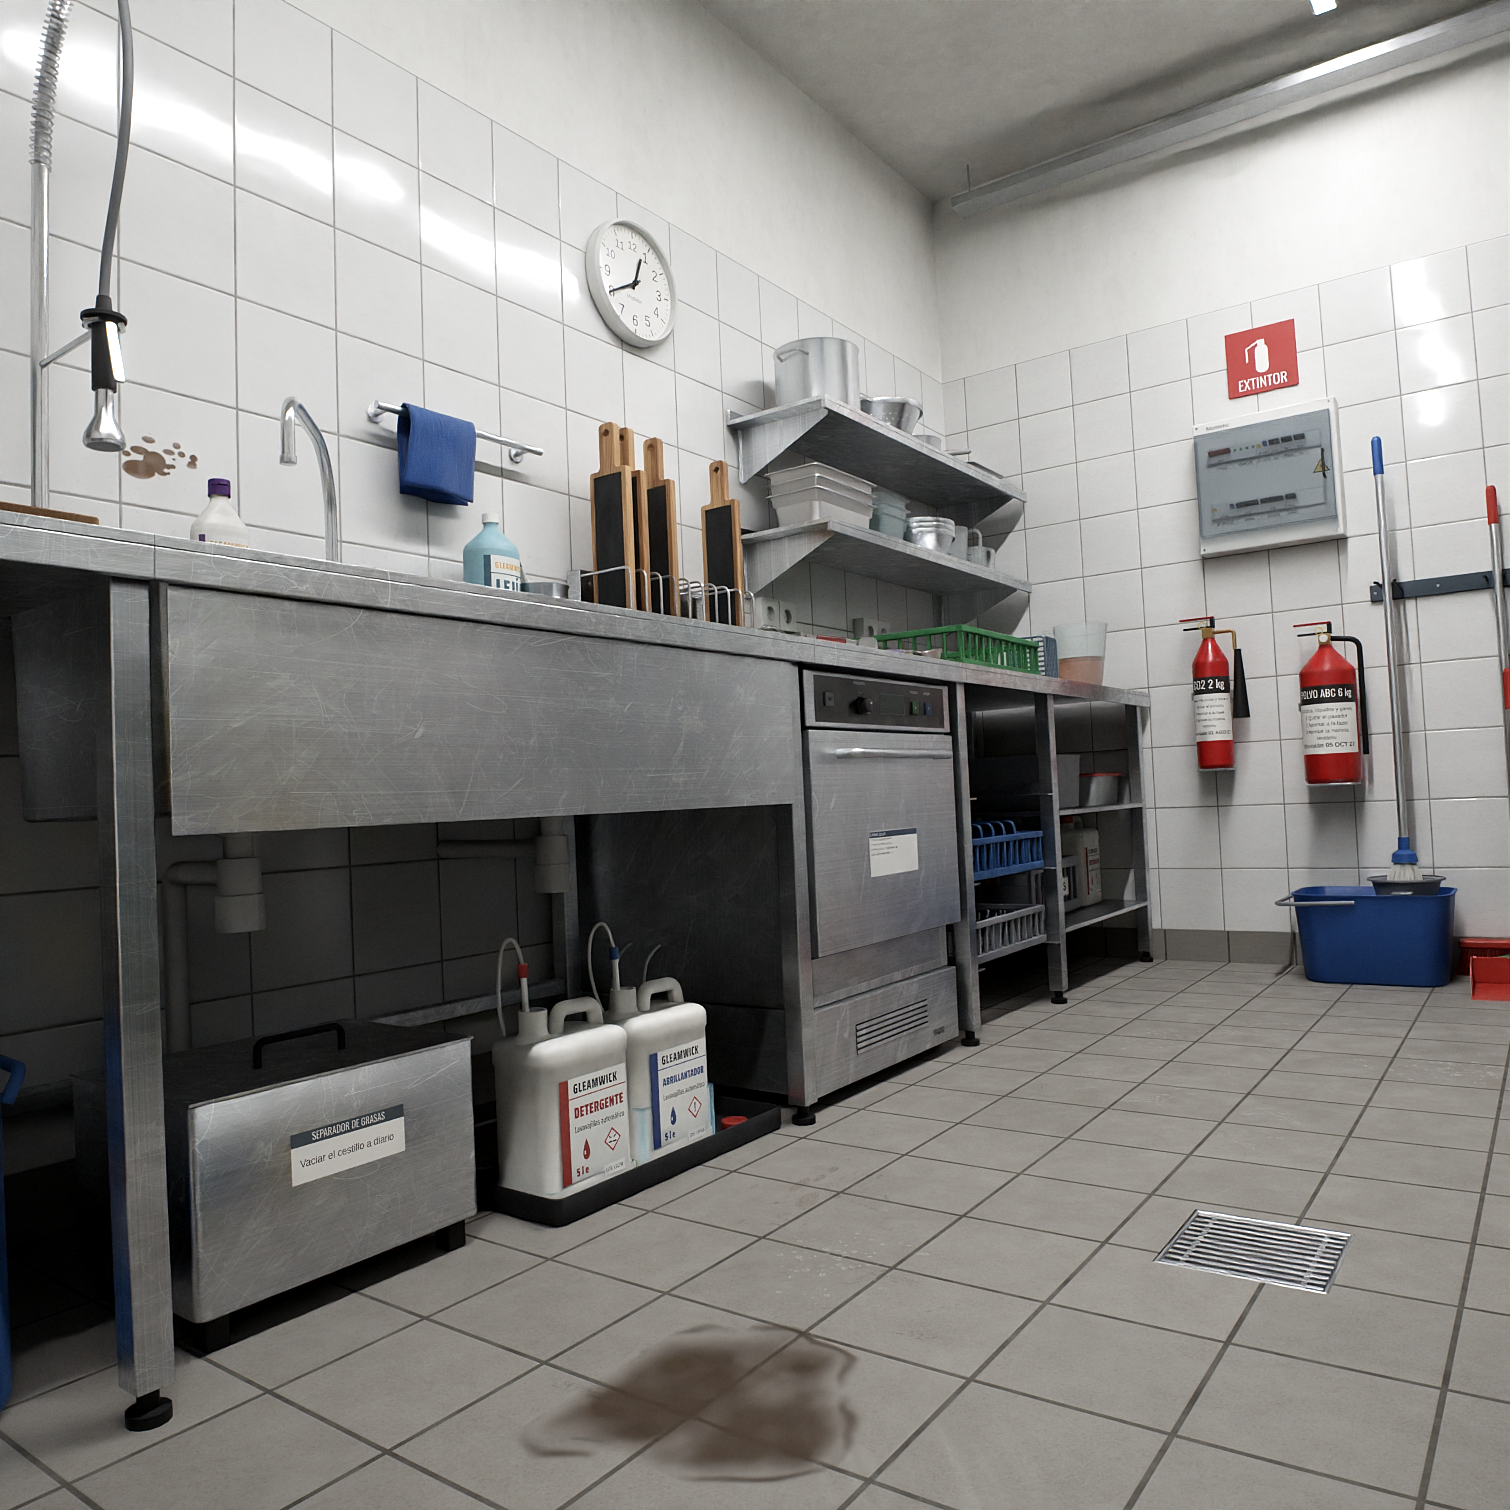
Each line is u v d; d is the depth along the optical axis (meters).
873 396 3.771
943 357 4.201
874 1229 1.532
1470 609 3.211
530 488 2.485
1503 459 3.162
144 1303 1.087
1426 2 3.173
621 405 2.744
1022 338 4.018
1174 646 3.706
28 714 1.412
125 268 1.788
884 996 2.321
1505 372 3.158
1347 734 3.264
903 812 2.388
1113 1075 2.281
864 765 2.269
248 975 1.895
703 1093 1.906
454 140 2.360
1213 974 3.396
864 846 2.251
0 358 1.632
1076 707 3.900
